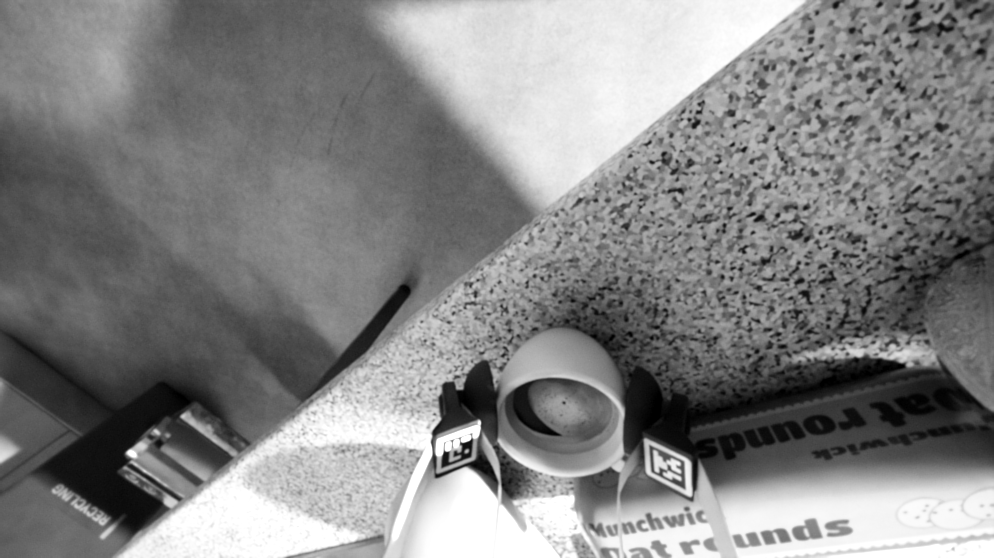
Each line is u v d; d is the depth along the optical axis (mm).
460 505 240
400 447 303
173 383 1490
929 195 174
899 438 174
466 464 173
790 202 185
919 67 157
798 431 196
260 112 989
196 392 1489
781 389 227
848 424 188
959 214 175
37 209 1245
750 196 187
